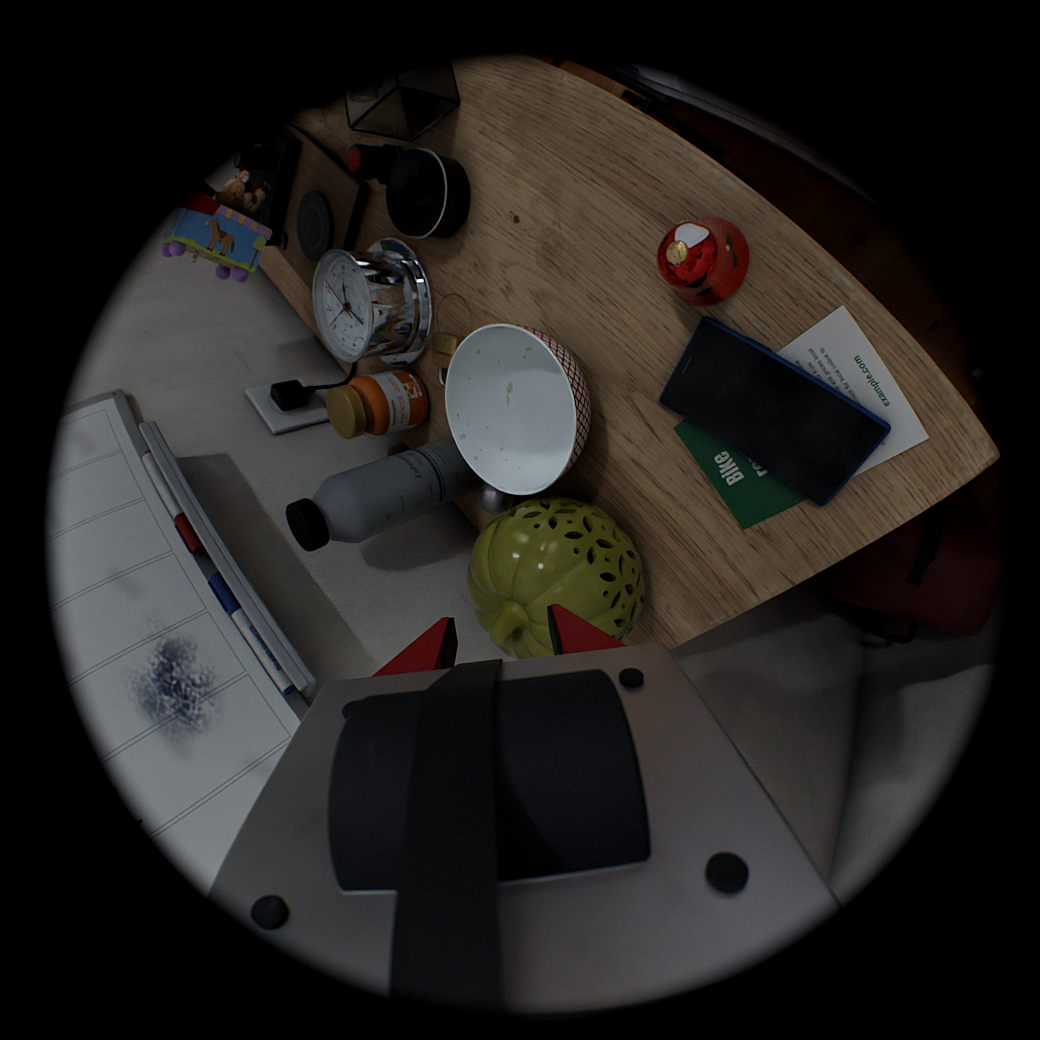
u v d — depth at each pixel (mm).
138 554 359
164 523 386
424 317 463
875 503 281
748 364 289
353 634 437
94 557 335
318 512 374
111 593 330
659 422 358
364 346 441
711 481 350
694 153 257
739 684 684
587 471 423
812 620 924
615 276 329
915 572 589
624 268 322
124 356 462
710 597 395
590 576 343
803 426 283
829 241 799
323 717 98
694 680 639
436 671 114
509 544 362
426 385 515
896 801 566
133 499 380
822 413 272
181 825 271
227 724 329
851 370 258
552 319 379
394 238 443
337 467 539
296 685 330
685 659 655
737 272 268
